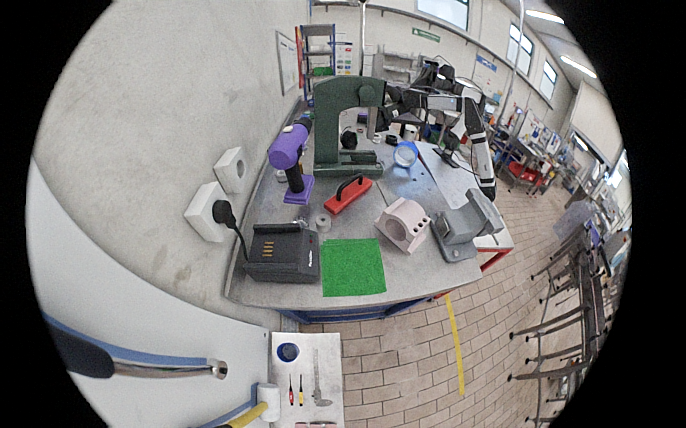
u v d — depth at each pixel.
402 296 0.323
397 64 2.756
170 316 0.124
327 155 0.563
